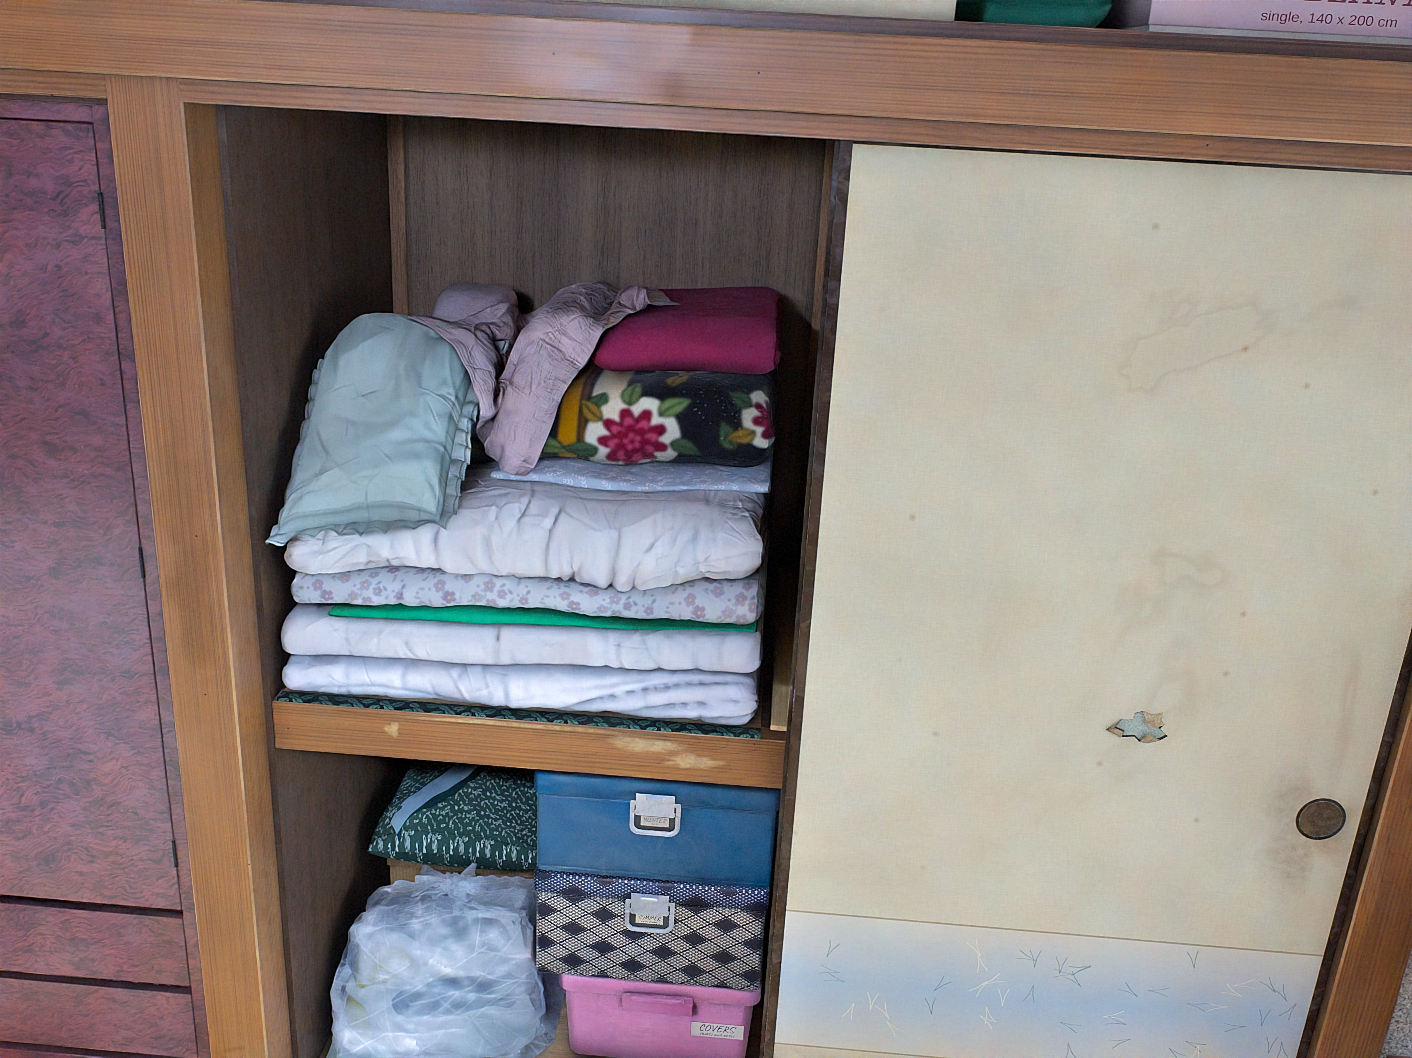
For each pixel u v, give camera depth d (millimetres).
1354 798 1849
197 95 1595
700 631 1962
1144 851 1903
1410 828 1836
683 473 2044
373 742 2020
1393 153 1524
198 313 1692
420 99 1578
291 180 1939
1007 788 1882
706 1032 2361
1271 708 1808
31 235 1688
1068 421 1684
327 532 1951
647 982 2316
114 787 1983
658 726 1982
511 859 2498
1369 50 1488
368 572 1981
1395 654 1767
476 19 1527
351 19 1537
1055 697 1825
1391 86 1485
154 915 2068
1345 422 1660
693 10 1523
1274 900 1917
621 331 2030
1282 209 1574
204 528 1801
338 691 2014
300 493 1911
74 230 1681
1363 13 1598
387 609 1982
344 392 1951
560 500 1950
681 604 1938
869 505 1744
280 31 1547
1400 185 1555
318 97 1586
